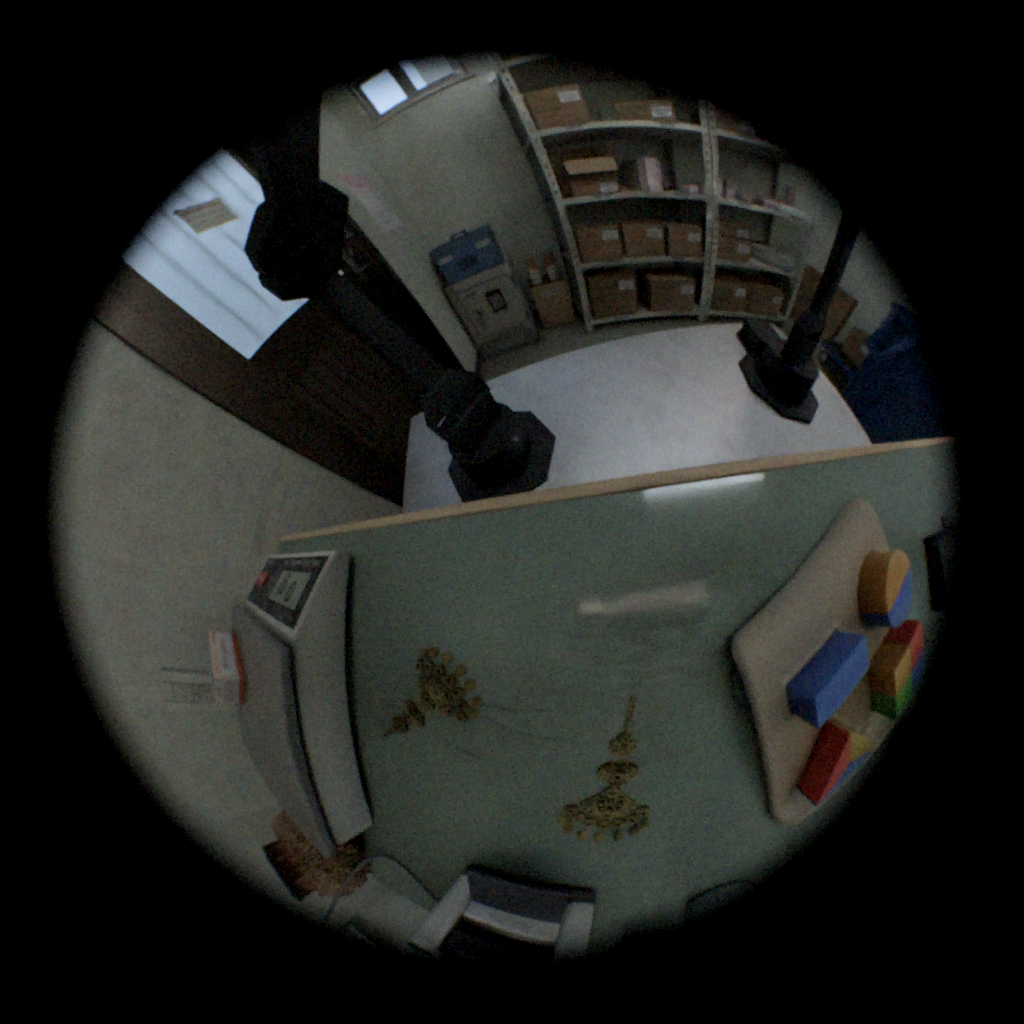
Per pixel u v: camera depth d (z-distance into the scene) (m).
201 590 0.176
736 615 0.090
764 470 0.106
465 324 1.294
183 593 0.142
